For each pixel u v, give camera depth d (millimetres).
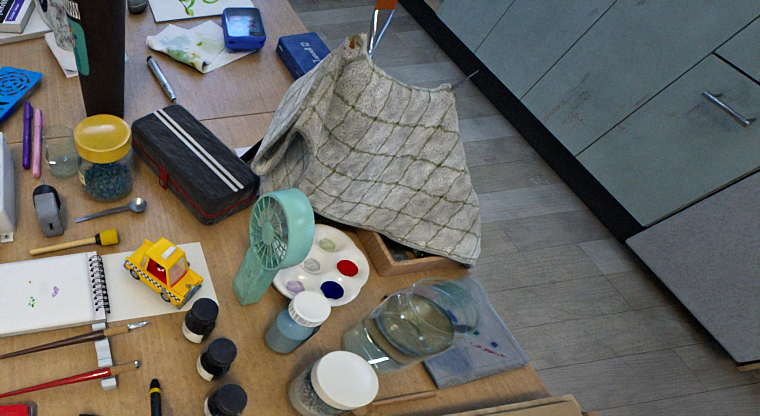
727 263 1088
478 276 1294
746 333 1074
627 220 1319
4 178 441
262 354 381
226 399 306
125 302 409
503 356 367
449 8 1761
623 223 1330
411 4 2012
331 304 385
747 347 1076
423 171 350
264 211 306
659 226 1209
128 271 427
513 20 1516
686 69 1106
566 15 1353
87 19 405
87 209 470
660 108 1168
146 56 612
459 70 1806
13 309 396
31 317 391
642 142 1216
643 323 1206
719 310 1116
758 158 1010
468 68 1772
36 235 453
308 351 381
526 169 1512
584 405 1094
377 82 280
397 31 1960
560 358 1159
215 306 344
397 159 342
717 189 1095
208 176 434
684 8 1093
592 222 1389
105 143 409
